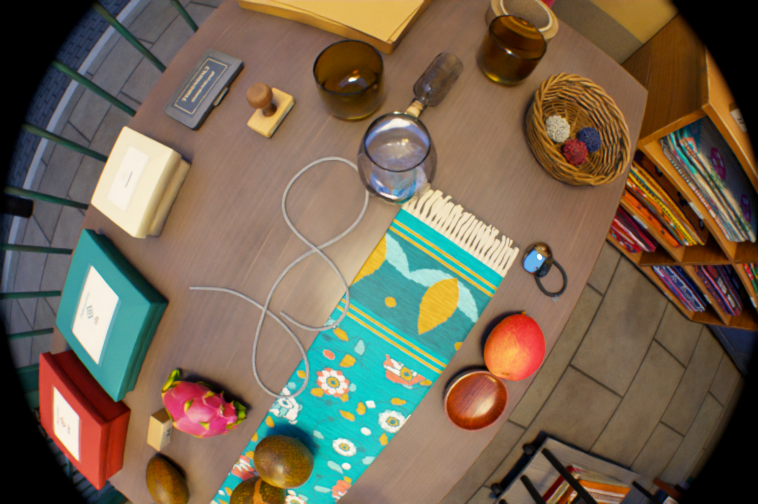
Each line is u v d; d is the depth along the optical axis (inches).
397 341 16.38
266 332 16.50
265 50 17.03
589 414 46.81
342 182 16.74
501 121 16.86
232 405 14.90
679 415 46.53
